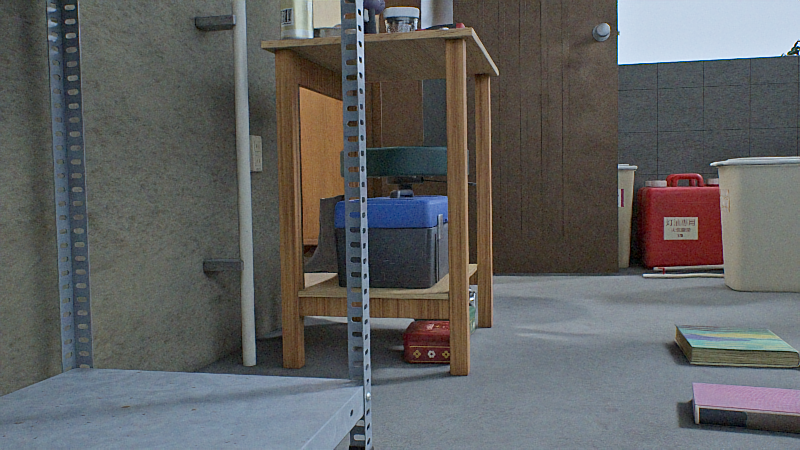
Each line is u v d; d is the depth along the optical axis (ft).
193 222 4.936
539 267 9.531
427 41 4.677
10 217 3.308
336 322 6.596
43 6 3.526
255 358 5.103
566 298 7.691
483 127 6.150
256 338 5.928
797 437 3.493
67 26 3.487
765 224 7.791
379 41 4.648
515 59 9.426
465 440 3.535
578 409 3.978
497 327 6.239
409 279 4.943
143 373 3.440
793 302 7.198
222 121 5.364
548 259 9.510
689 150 11.032
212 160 5.208
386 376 4.728
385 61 5.420
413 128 9.650
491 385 4.476
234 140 5.557
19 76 3.368
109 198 4.027
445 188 9.638
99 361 3.932
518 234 9.544
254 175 5.911
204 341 5.075
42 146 3.513
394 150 6.809
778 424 3.554
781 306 6.990
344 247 5.021
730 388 3.979
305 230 11.201
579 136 9.372
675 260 9.853
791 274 7.787
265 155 6.130
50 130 3.569
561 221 9.461
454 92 4.620
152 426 2.677
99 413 2.842
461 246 4.665
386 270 4.972
